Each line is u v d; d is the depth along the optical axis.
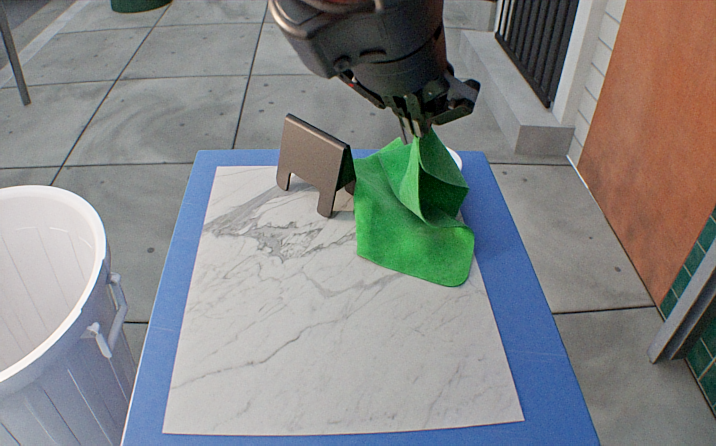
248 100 2.833
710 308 1.458
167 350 0.422
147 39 3.507
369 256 0.511
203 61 3.218
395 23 0.280
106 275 0.924
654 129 1.829
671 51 1.688
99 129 2.564
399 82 0.345
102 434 0.994
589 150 2.357
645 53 1.853
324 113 2.755
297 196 0.586
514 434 0.379
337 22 0.275
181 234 0.530
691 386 1.544
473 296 0.486
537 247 2.044
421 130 0.478
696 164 1.588
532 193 2.318
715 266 1.320
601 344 1.682
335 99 2.881
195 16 3.874
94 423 0.958
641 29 1.866
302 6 0.280
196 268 0.494
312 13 0.278
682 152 1.663
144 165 2.333
